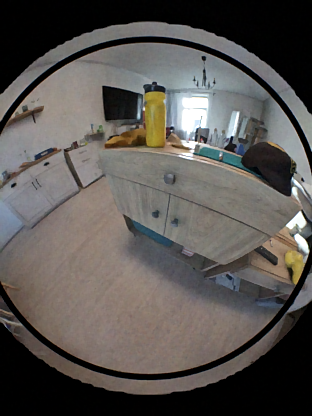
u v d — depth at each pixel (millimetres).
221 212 252
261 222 181
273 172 120
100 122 1666
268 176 129
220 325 354
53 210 1351
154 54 626
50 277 617
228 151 360
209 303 507
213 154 251
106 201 1445
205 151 275
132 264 795
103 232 1045
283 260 206
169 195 337
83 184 1703
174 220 399
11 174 601
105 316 472
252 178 153
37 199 1022
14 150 595
